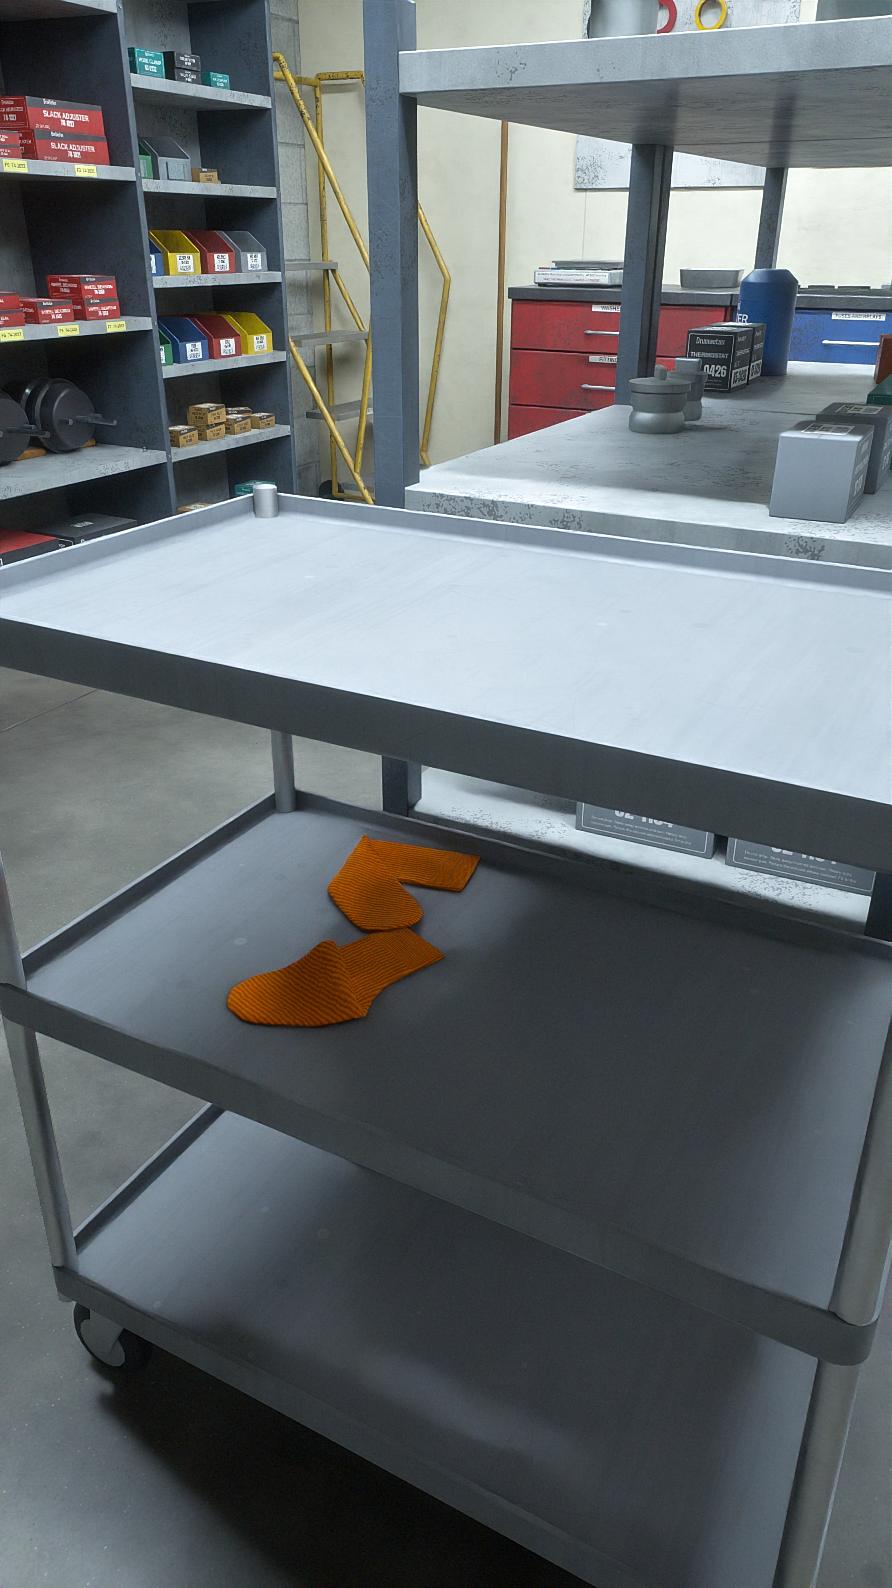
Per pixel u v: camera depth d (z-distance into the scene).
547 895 1.175
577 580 0.981
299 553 1.056
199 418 3.887
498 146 4.132
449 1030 0.975
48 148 2.941
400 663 0.789
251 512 1.186
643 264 1.663
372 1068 0.930
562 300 3.712
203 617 0.879
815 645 0.830
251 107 3.775
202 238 3.850
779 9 3.568
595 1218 0.764
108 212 3.259
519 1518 0.936
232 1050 0.950
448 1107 0.890
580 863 1.192
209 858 1.239
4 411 3.156
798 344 3.438
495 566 1.020
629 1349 1.095
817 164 2.108
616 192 4.004
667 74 0.922
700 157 3.825
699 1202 0.806
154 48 3.708
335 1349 1.092
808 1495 0.769
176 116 3.849
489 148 4.150
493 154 4.151
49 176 2.993
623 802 0.623
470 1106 0.891
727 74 0.902
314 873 1.212
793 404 1.768
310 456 4.942
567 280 3.770
